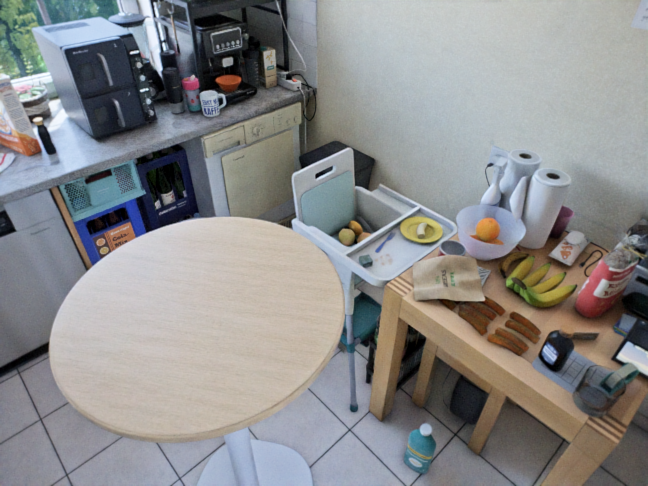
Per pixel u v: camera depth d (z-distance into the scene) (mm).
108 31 1868
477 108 1770
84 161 1816
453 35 1714
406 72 1944
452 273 1415
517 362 1208
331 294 975
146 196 2250
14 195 1659
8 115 1732
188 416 760
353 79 2192
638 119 1392
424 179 2132
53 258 1894
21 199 1700
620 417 1090
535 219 1494
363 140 2325
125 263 1053
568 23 1418
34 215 1760
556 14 1432
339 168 1823
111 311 939
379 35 1966
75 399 785
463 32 1680
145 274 1024
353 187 1929
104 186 1999
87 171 1797
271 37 2515
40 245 1831
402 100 2026
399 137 2134
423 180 2140
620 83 1385
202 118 2128
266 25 2502
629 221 1539
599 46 1384
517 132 1692
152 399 784
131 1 2335
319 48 2280
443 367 2072
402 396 1958
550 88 1539
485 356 1225
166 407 772
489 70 1668
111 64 1831
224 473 1695
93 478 1704
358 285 1730
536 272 1405
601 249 1563
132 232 2240
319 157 2287
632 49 1328
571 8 1395
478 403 1723
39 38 1869
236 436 1270
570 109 1521
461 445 1795
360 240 1840
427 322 1347
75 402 781
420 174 2137
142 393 793
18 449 1791
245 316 927
